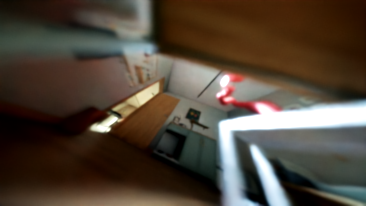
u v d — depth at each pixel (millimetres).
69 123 599
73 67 543
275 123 324
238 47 298
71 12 422
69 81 565
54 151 302
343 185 674
